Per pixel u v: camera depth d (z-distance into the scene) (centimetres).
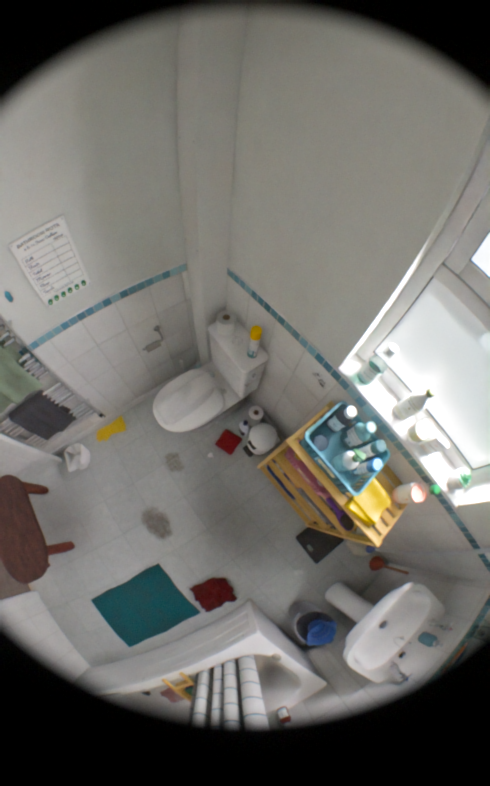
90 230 70.4
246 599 112.9
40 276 66.2
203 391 143.3
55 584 88.8
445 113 17.0
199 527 140.3
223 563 127.4
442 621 44.0
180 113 51.3
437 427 71.0
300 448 87.0
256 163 63.9
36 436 120.2
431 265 49.1
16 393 81.1
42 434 111.8
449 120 17.6
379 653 44.9
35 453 115.7
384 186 39.5
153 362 161.8
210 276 115.3
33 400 93.0
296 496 125.2
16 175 33.9
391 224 44.2
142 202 76.5
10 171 31.2
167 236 97.8
